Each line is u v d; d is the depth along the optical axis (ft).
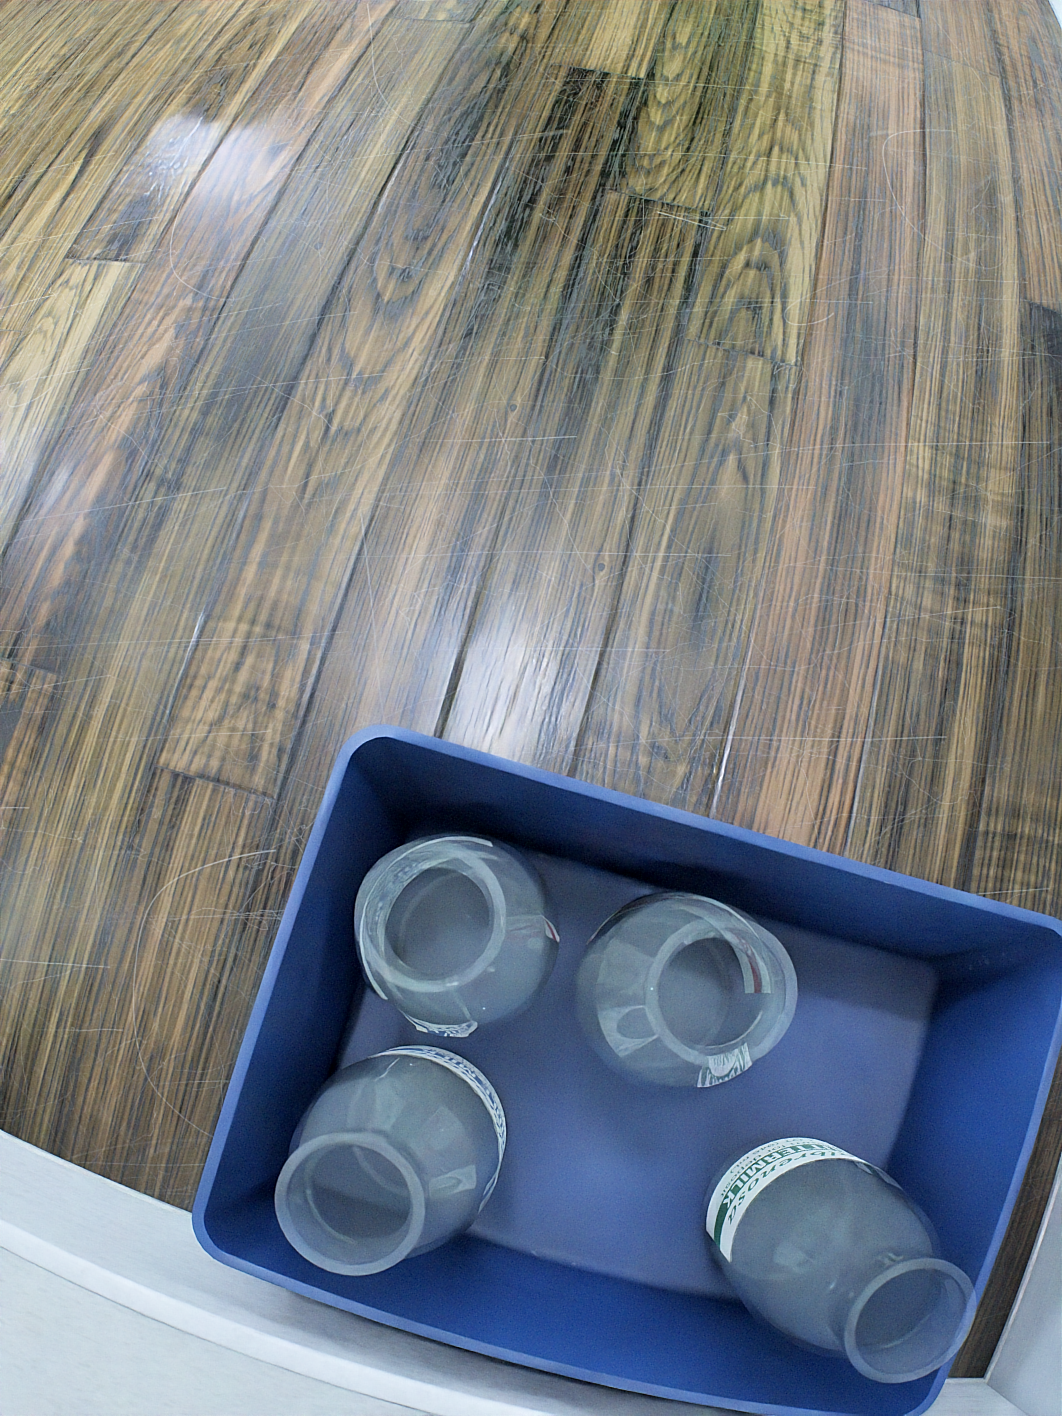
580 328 2.253
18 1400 0.887
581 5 2.587
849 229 2.321
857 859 1.937
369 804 1.669
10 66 2.692
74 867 1.979
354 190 2.390
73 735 2.049
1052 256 2.306
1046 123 2.461
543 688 2.042
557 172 2.384
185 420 2.228
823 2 2.603
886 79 2.490
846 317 2.249
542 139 2.418
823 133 2.417
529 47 2.529
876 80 2.487
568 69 2.497
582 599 2.086
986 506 2.117
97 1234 1.503
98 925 1.948
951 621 2.052
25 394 2.274
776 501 2.130
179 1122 1.848
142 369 2.271
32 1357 1.029
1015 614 2.052
